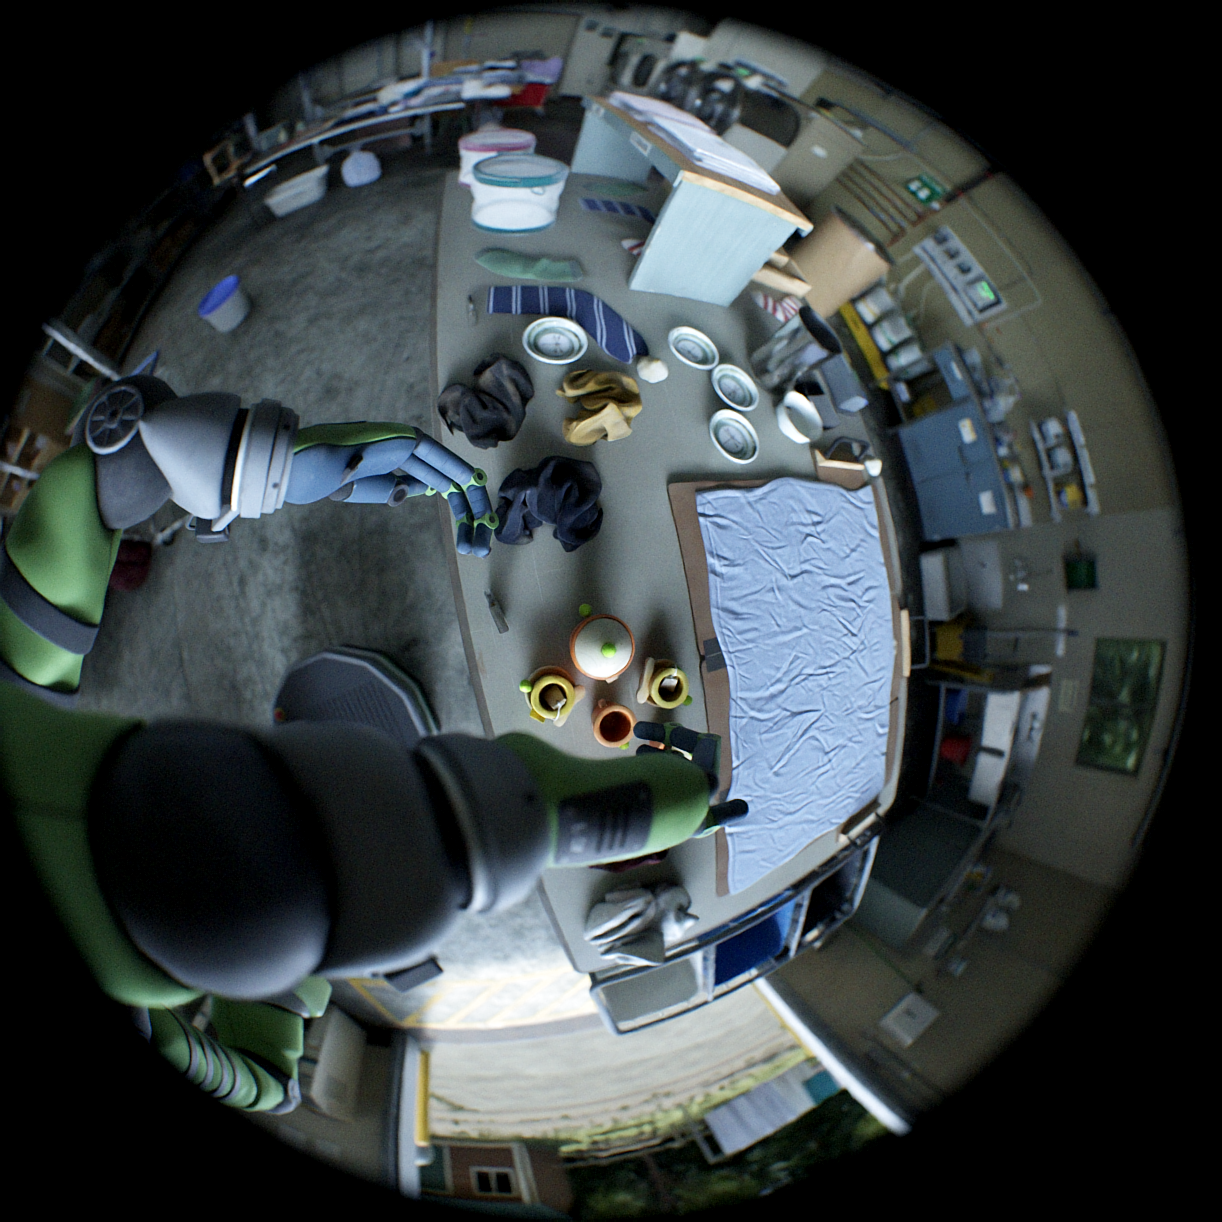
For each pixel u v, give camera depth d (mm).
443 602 1218
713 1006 1582
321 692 884
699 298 492
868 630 565
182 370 784
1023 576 1211
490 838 77
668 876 481
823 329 387
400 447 191
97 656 655
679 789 132
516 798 89
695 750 190
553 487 415
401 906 58
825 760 542
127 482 50
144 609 828
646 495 467
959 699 1600
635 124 181
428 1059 986
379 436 173
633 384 451
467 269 403
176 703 890
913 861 1382
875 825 1843
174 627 900
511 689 430
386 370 1139
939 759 1774
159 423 54
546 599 439
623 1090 1454
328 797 64
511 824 83
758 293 529
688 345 478
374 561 1159
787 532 512
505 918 1249
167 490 80
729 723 488
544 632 439
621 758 138
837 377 532
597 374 436
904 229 786
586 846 110
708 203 253
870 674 570
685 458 481
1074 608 733
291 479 129
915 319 1358
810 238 1049
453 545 415
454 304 402
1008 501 1012
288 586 1074
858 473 568
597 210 451
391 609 1175
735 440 492
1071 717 693
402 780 75
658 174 1472
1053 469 677
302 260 933
